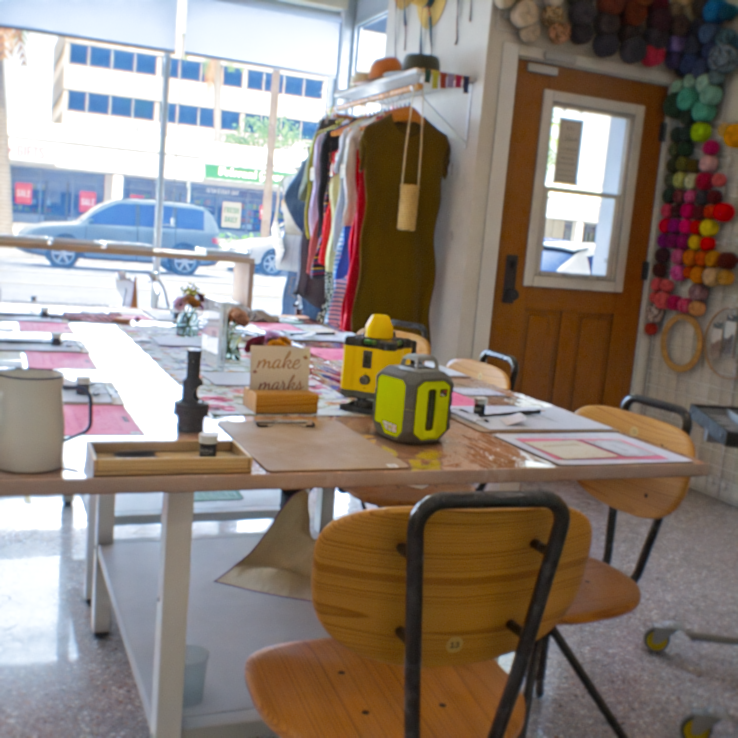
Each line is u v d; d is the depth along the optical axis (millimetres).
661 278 4806
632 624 2828
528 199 4506
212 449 1415
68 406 1725
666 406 2029
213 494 2909
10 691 2123
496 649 1184
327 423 1765
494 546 1134
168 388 2002
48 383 1269
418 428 1646
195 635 1913
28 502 3493
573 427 1925
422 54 4416
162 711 1528
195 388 1601
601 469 1622
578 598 1867
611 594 1905
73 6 5410
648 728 2206
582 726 2190
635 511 2010
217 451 1464
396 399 1653
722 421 2387
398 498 2473
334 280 4635
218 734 1580
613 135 7154
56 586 2740
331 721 1260
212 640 1897
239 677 1752
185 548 1496
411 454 1585
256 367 1849
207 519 2737
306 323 3641
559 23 4269
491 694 1374
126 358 2368
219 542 2484
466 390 2317
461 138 4436
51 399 1279
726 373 4424
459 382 2448
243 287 5721
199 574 2246
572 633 2724
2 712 2031
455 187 4543
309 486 1409
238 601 2106
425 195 4472
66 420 1609
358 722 1264
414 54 4423
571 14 4309
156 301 5688
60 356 2300
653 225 4820
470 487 2652
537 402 2236
